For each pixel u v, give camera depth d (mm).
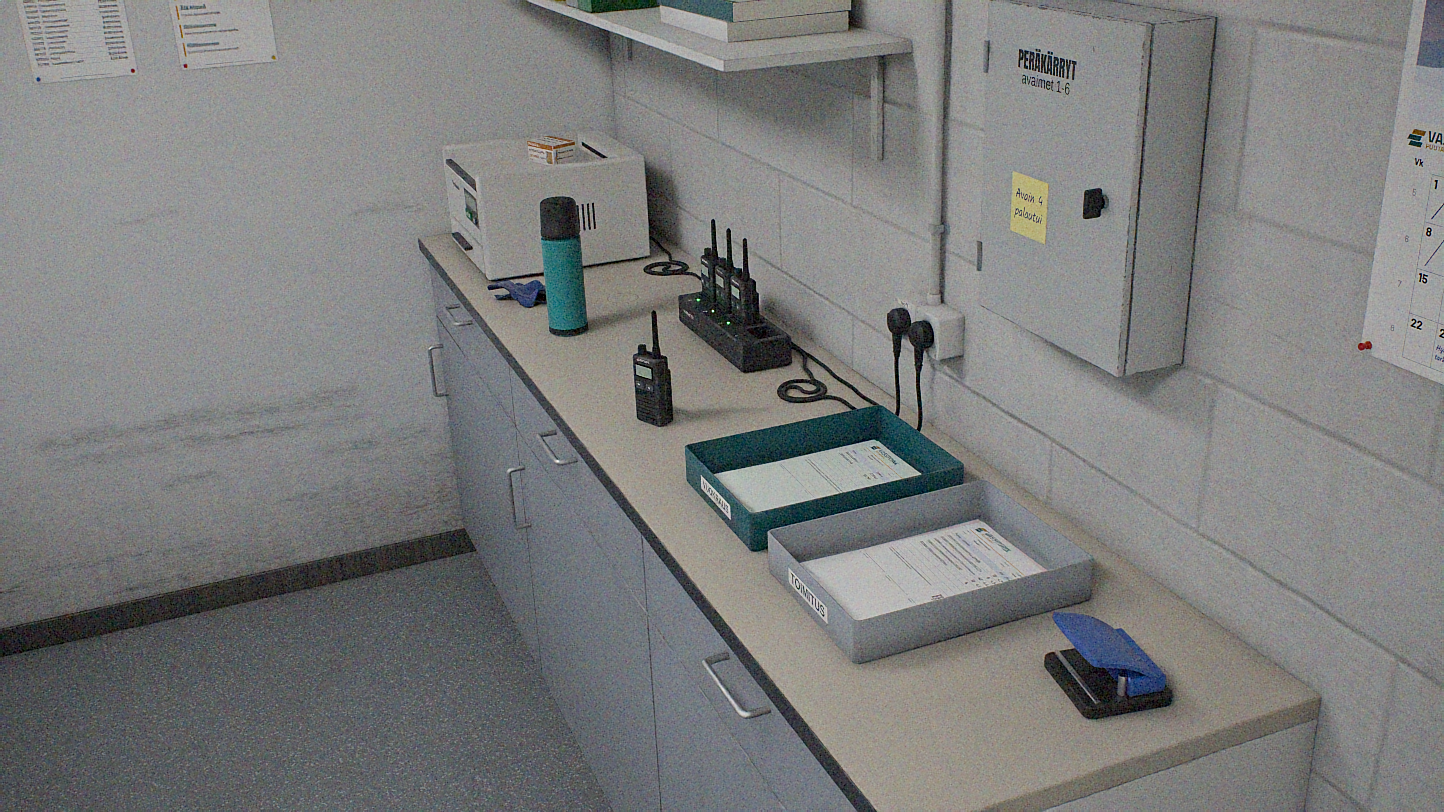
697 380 2439
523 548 2937
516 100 3376
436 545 3701
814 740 1484
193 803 2811
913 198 2150
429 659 3270
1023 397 1963
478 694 3129
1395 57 1270
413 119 3295
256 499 3472
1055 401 1889
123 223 3124
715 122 2861
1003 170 1730
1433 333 1285
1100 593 1725
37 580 3330
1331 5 1327
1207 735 1458
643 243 3113
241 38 3083
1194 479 1647
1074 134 1581
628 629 2222
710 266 2632
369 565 3645
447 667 3236
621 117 3440
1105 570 1777
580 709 2694
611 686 2409
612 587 2270
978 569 1770
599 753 2605
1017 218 1718
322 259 3327
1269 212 1453
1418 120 1257
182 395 3310
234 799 2818
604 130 3490
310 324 3371
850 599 1714
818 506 1869
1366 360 1368
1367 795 1477
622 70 3364
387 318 3441
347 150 3260
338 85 3201
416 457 3602
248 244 3247
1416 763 1405
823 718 1507
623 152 3086
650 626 2093
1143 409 1713
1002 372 2002
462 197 3102
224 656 3316
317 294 3352
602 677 2462
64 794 2854
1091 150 1558
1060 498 1922
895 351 2165
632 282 2980
